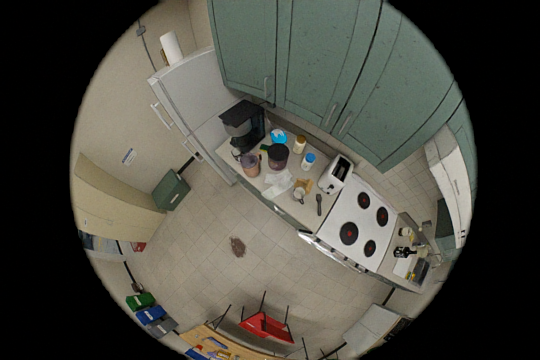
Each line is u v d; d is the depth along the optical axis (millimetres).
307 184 837
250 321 643
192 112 647
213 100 724
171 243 1355
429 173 337
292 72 360
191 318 688
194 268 1231
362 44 136
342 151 872
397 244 617
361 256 637
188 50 731
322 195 854
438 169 109
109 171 566
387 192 756
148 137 1026
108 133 417
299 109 485
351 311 822
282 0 104
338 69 251
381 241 666
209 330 350
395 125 239
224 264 1319
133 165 953
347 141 436
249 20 214
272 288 1185
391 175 636
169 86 400
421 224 518
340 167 759
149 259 1108
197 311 824
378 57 136
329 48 209
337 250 694
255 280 1238
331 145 912
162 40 220
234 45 357
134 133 799
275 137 988
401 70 112
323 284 1180
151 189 1411
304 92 404
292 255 1408
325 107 397
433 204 351
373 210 791
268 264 1352
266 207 1699
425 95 93
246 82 541
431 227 391
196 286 1087
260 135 975
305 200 840
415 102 136
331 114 366
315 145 1019
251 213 1658
